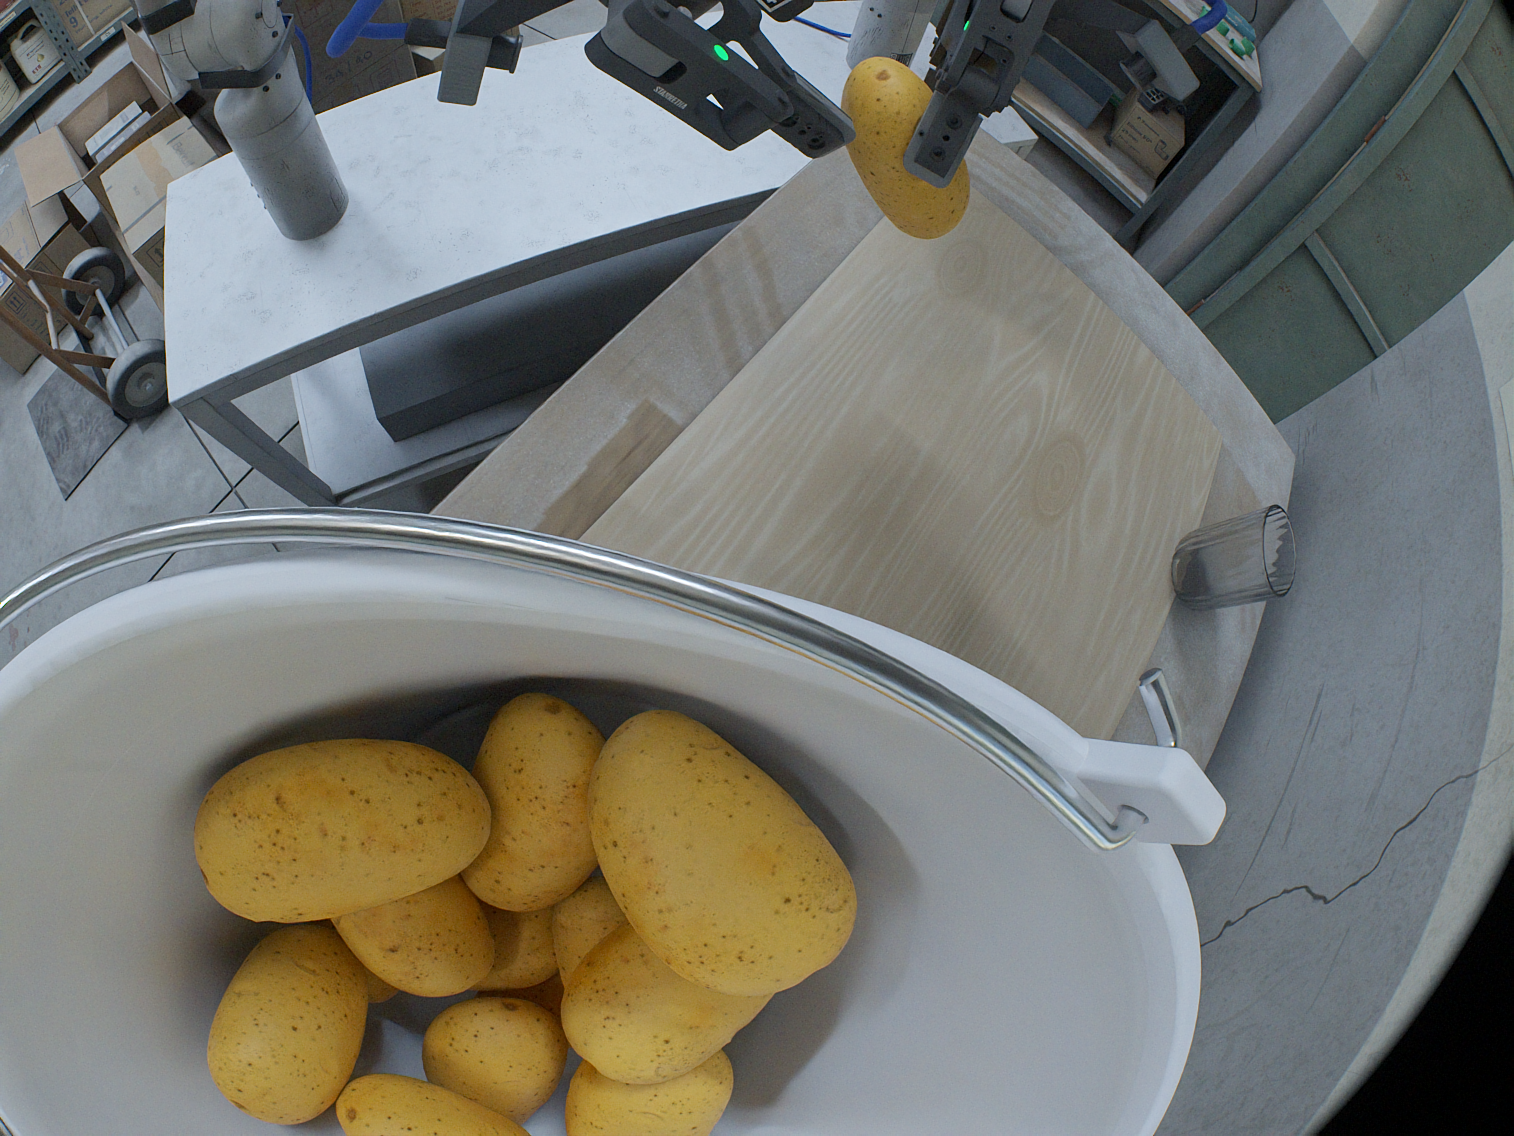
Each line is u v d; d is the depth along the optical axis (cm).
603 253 71.7
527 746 21.5
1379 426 29.2
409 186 70.7
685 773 17.7
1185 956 5.8
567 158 72.2
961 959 14.5
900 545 37.9
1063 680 34.7
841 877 15.6
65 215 124.6
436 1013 27.0
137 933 13.2
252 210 69.8
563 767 20.8
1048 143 171.8
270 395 134.0
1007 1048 10.5
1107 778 6.9
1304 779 21.1
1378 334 67.9
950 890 15.3
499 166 71.7
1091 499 39.1
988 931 13.3
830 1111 15.4
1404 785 10.6
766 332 43.1
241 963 18.4
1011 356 42.8
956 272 45.2
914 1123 11.5
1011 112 80.4
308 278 66.2
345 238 68.0
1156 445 40.7
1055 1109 7.1
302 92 53.7
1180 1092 9.9
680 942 14.9
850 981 21.4
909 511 38.7
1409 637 16.7
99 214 154.9
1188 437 41.1
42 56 161.5
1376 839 10.5
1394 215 51.8
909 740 11.1
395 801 17.1
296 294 65.5
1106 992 7.8
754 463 39.6
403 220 68.9
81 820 11.3
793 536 38.1
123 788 12.7
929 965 16.4
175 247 68.2
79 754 10.4
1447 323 19.6
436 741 33.1
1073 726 33.5
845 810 21.5
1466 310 16.3
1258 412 42.6
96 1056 8.1
